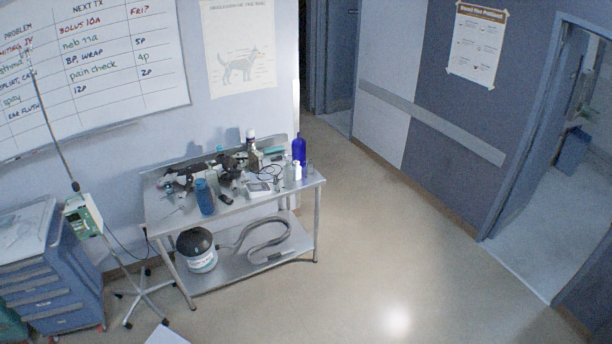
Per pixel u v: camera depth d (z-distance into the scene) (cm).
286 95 203.2
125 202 180.2
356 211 280.2
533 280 198.2
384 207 284.6
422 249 238.4
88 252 180.9
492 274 209.8
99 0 112.5
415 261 227.9
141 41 136.4
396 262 228.0
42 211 133.4
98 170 159.4
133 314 178.8
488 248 233.9
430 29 227.1
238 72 176.8
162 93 157.8
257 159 182.2
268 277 216.8
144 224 195.8
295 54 189.5
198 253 180.7
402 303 195.7
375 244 245.0
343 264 227.9
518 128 181.9
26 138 121.8
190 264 186.2
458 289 201.6
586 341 135.8
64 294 130.6
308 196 298.7
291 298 201.6
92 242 179.3
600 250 131.3
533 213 268.4
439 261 226.4
